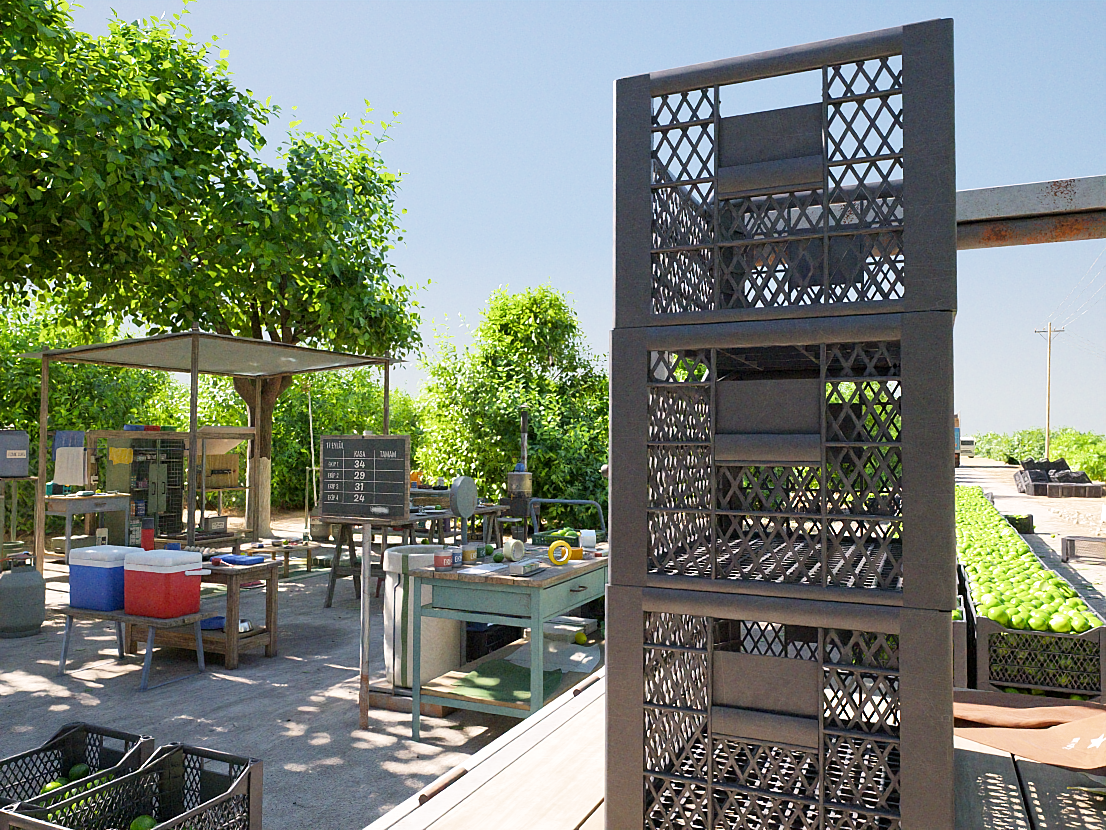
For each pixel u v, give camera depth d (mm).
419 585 3791
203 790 2471
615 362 950
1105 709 1415
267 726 3968
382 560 7340
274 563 5255
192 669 4953
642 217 943
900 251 1313
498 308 15910
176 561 4641
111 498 9686
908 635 813
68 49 6683
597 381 14238
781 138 888
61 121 6653
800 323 867
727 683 891
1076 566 9460
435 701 3739
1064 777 1153
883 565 1066
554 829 990
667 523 925
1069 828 999
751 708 879
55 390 12389
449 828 991
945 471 805
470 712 4188
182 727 3949
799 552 1203
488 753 1268
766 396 885
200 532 7763
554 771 1166
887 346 1076
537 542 4779
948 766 795
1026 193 1573
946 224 813
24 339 11979
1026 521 13033
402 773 3409
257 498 10204
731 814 1000
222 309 13100
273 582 5267
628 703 928
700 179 917
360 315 10161
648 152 943
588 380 13417
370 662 5140
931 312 816
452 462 13693
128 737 2608
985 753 1239
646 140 944
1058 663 3622
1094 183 1528
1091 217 1535
